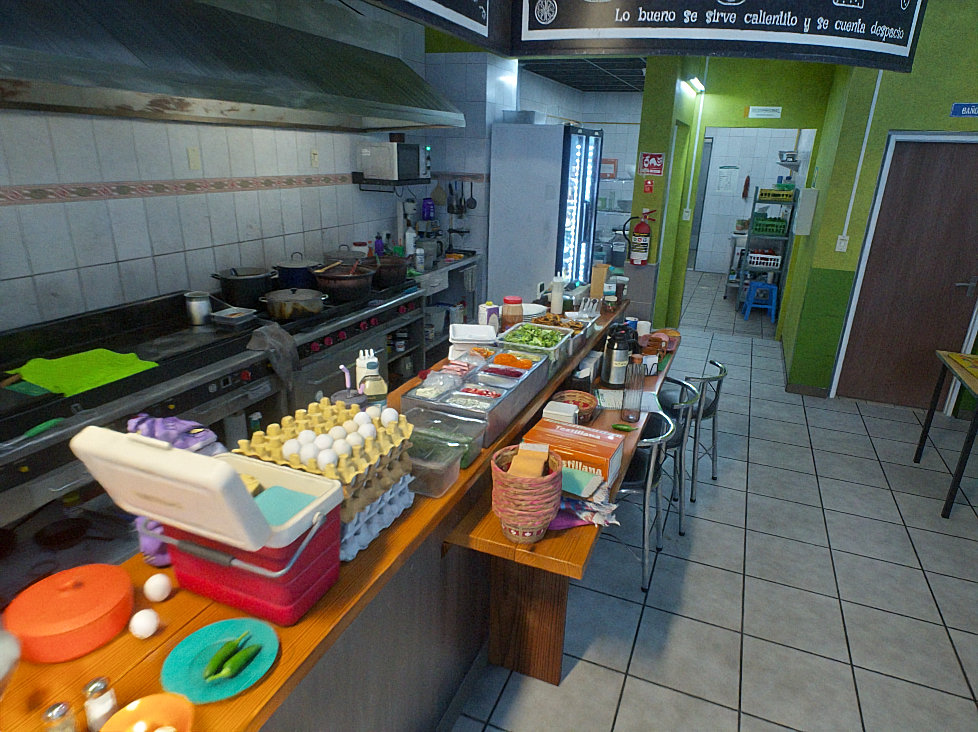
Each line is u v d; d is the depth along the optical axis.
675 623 2.542
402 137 4.771
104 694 0.952
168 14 2.526
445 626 1.842
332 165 4.438
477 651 2.178
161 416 2.569
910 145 4.362
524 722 2.079
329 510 1.209
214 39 2.627
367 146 4.555
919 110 4.217
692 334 6.649
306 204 4.244
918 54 4.128
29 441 2.067
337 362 3.637
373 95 3.406
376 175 4.602
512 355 2.317
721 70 5.952
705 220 10.046
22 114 2.545
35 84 2.567
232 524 0.994
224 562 1.114
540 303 3.681
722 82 5.979
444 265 5.111
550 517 1.696
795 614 2.618
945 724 2.135
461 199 5.608
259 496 1.233
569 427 2.120
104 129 2.868
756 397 4.967
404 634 1.575
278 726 1.123
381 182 4.588
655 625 2.527
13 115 2.516
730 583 2.792
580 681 2.247
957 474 3.282
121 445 0.999
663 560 2.932
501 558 2.136
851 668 2.352
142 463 0.971
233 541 1.046
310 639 1.159
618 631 2.487
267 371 3.122
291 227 4.140
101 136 2.860
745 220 9.035
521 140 5.380
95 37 2.039
